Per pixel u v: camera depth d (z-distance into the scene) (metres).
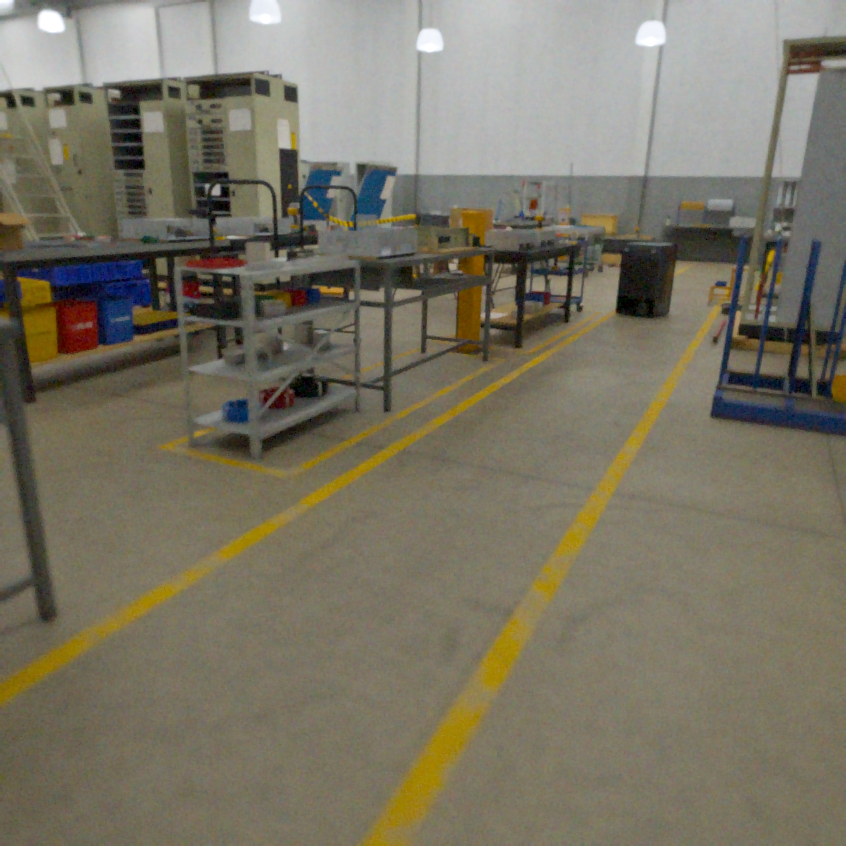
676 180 15.744
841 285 4.141
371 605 2.062
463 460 3.242
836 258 5.521
